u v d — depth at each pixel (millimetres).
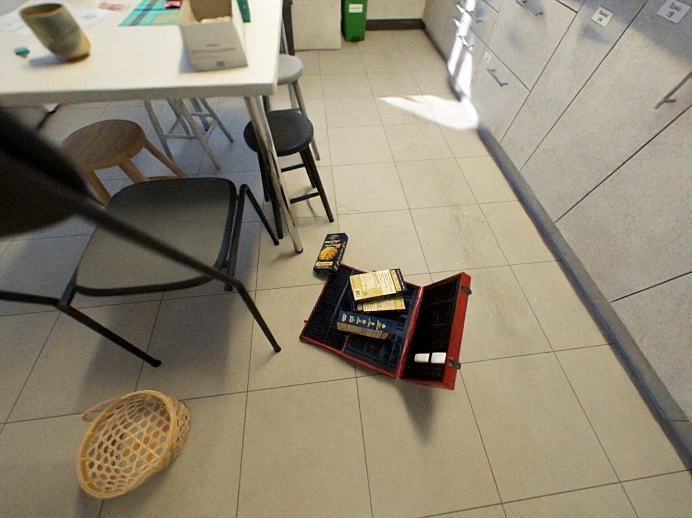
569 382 906
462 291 800
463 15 1657
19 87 478
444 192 1394
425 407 857
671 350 771
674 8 696
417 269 1136
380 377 903
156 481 745
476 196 1383
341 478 757
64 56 522
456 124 1739
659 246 776
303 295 1060
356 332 902
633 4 784
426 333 852
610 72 862
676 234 736
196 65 514
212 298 1045
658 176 763
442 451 795
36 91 473
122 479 713
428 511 723
